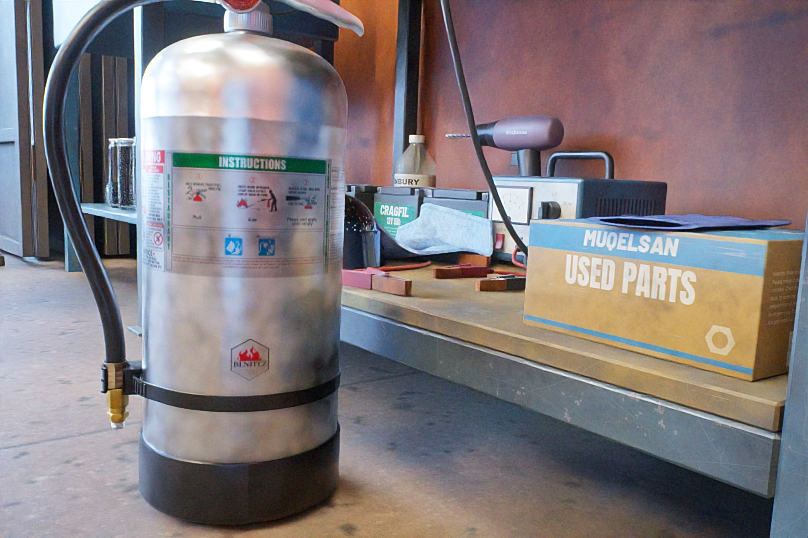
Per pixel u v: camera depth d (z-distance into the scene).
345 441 0.792
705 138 1.085
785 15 0.984
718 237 0.452
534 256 0.583
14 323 1.320
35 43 2.104
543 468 0.738
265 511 0.584
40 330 1.271
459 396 0.975
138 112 1.235
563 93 1.295
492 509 0.640
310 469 0.606
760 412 0.404
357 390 0.985
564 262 0.557
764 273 0.430
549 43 1.315
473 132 0.645
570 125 1.287
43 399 0.895
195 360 0.564
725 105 1.058
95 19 0.569
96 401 0.895
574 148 1.282
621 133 1.203
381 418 0.873
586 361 0.499
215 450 0.572
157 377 0.585
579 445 0.807
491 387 0.576
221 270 0.552
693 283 0.468
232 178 0.543
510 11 1.387
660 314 0.489
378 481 0.690
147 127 0.569
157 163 0.561
